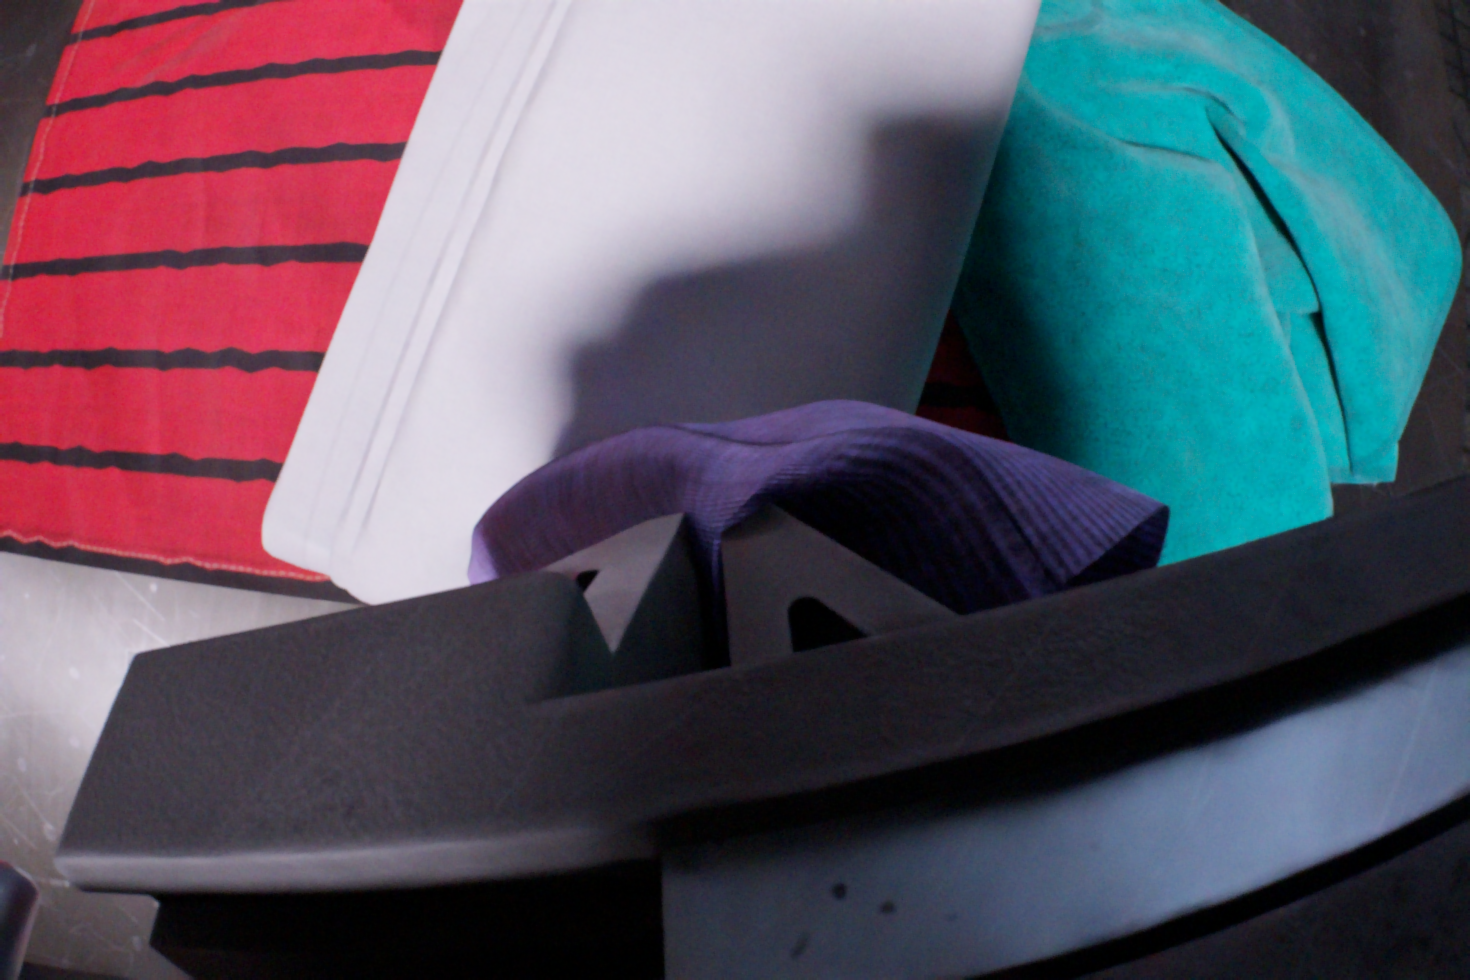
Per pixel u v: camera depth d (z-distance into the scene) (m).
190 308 0.233
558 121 0.175
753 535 0.087
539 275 0.179
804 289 0.184
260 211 0.235
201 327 0.233
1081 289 0.228
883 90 0.178
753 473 0.093
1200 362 0.221
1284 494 0.214
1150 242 0.213
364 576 0.191
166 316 0.233
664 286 0.185
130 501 0.230
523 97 0.189
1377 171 0.238
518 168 0.176
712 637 0.092
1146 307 0.223
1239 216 0.207
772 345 0.186
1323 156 0.238
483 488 0.187
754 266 0.185
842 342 0.183
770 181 0.183
